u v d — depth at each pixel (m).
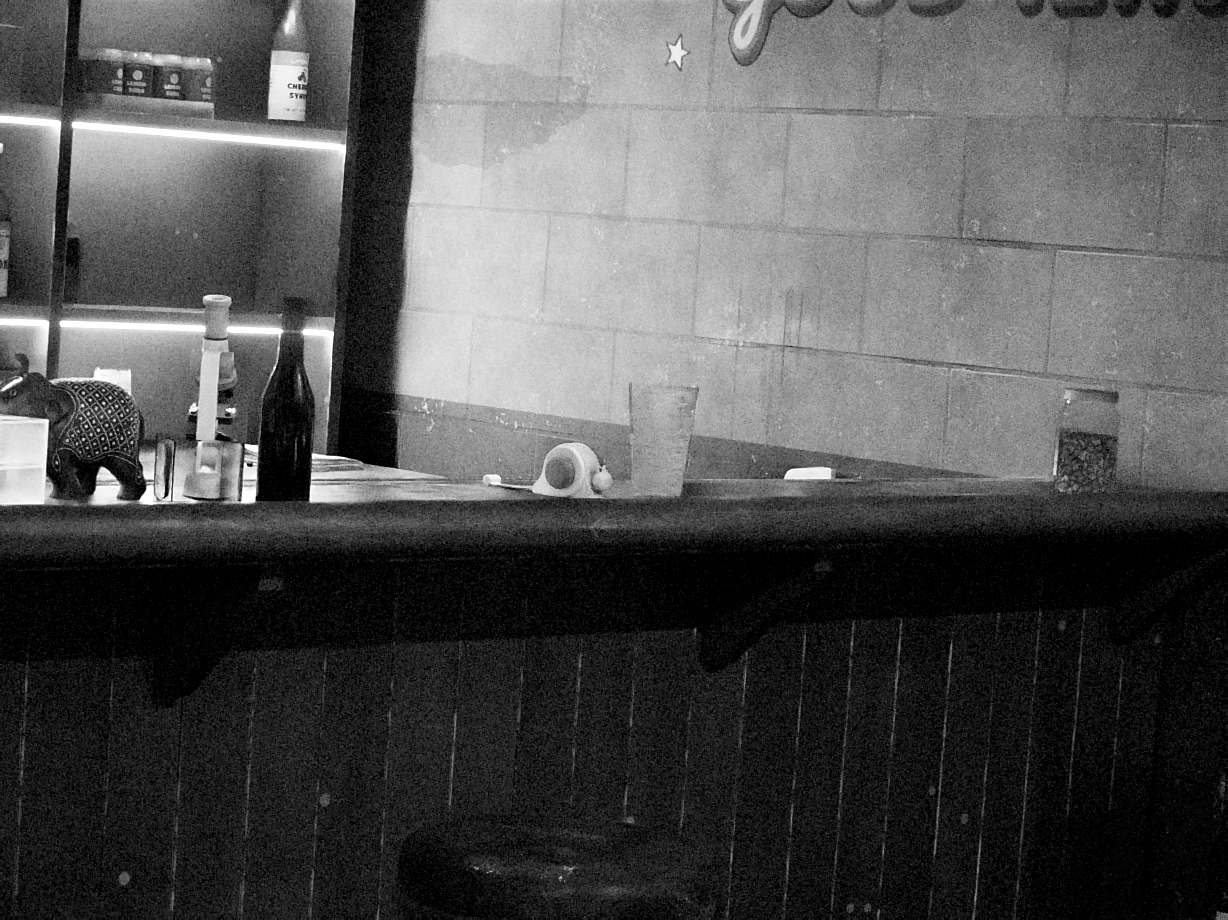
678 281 5.434
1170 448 4.633
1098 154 4.735
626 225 5.534
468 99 5.864
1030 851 4.450
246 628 3.281
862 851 4.197
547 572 3.749
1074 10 4.768
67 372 5.833
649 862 3.162
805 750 4.097
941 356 4.976
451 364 5.901
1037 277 4.827
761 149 5.281
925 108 5.001
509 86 5.775
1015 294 4.860
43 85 5.499
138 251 5.915
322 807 3.546
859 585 4.137
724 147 5.348
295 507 3.168
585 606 3.797
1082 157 4.759
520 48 5.752
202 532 3.073
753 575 3.875
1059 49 4.792
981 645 4.325
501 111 5.792
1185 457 4.612
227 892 3.464
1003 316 4.879
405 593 3.599
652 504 3.512
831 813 4.146
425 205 5.961
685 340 5.420
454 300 5.894
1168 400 4.636
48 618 3.264
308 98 5.985
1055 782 4.473
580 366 5.626
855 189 5.117
